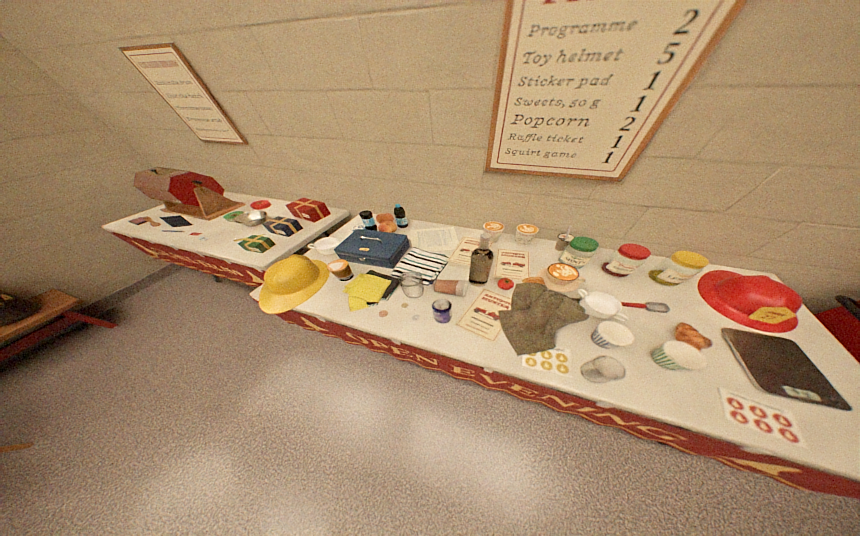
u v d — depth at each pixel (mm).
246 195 1592
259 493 922
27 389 1258
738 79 537
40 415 1159
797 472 538
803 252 801
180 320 1583
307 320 906
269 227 1158
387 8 622
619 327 668
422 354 761
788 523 826
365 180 1158
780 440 505
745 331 690
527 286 811
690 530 820
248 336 1473
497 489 912
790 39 475
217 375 1288
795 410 547
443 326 750
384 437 1051
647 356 656
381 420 1102
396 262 979
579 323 744
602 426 1060
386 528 843
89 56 1057
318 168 1191
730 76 537
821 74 497
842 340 827
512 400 1152
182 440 1063
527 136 757
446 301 696
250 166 1347
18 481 970
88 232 1508
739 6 454
